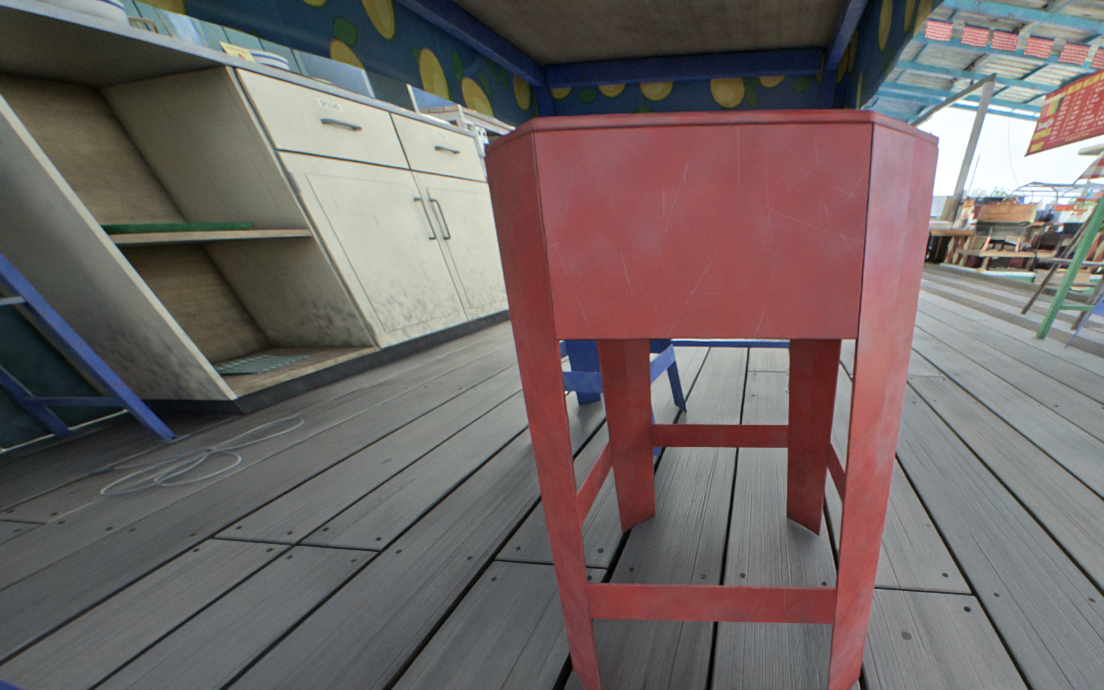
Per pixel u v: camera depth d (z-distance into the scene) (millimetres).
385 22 483
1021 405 1043
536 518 647
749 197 153
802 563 553
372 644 449
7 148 656
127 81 942
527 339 209
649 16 586
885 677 410
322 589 521
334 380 1294
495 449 856
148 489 742
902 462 792
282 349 1387
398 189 1404
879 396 214
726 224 158
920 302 2587
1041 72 5497
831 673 332
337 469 796
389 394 1172
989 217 4090
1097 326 1945
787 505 615
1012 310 2345
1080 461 788
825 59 701
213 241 1098
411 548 587
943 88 6601
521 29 612
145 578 541
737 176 149
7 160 669
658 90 799
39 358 946
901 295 193
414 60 536
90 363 798
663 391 1154
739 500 684
